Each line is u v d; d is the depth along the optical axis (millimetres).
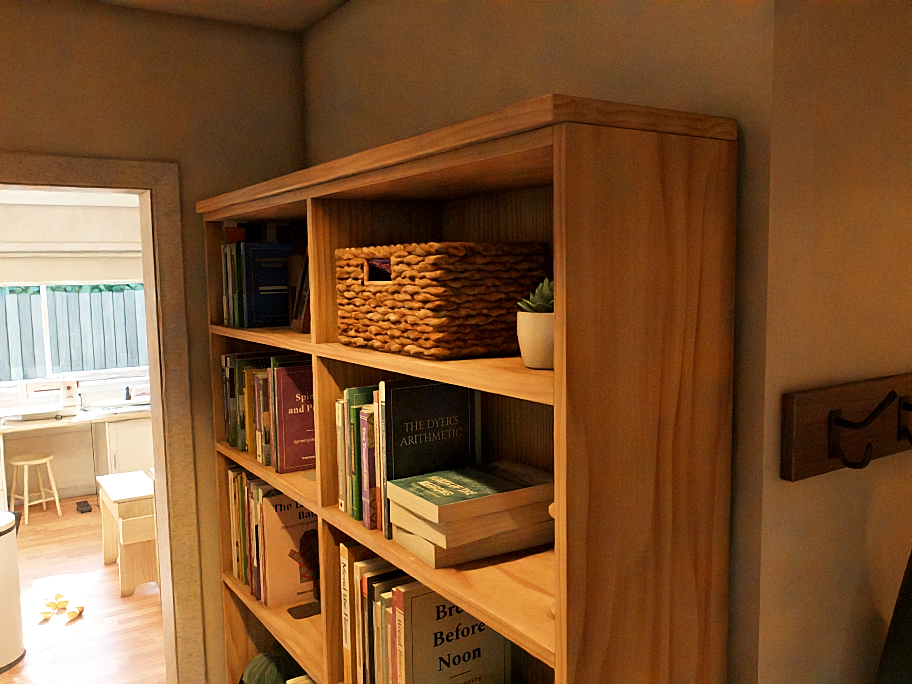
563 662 763
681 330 814
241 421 1654
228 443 1745
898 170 968
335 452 1267
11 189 1626
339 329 1254
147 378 6638
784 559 896
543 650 789
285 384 1462
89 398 6440
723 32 864
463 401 1155
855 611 992
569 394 734
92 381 6485
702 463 849
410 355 1028
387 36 1501
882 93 935
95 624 4072
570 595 755
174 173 1699
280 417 1462
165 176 1691
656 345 794
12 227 6042
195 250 1752
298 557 1620
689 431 833
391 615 1126
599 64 1029
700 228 818
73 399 5991
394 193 1165
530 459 1180
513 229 1176
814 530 926
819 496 926
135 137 1665
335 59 1703
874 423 948
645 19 957
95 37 1608
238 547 1744
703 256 824
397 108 1488
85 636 3939
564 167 711
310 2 1630
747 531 884
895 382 968
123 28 1636
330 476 1265
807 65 849
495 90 1224
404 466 1107
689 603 855
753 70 836
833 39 872
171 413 1740
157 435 1795
